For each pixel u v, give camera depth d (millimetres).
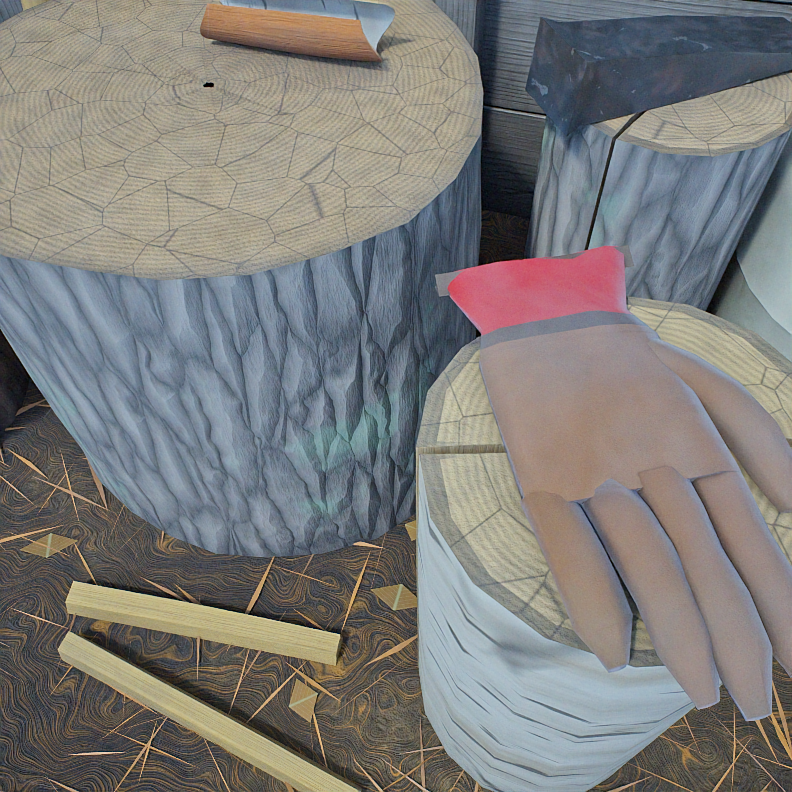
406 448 621
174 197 455
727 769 574
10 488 743
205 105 514
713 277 577
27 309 469
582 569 277
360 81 532
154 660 635
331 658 624
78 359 493
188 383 484
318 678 621
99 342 468
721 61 485
